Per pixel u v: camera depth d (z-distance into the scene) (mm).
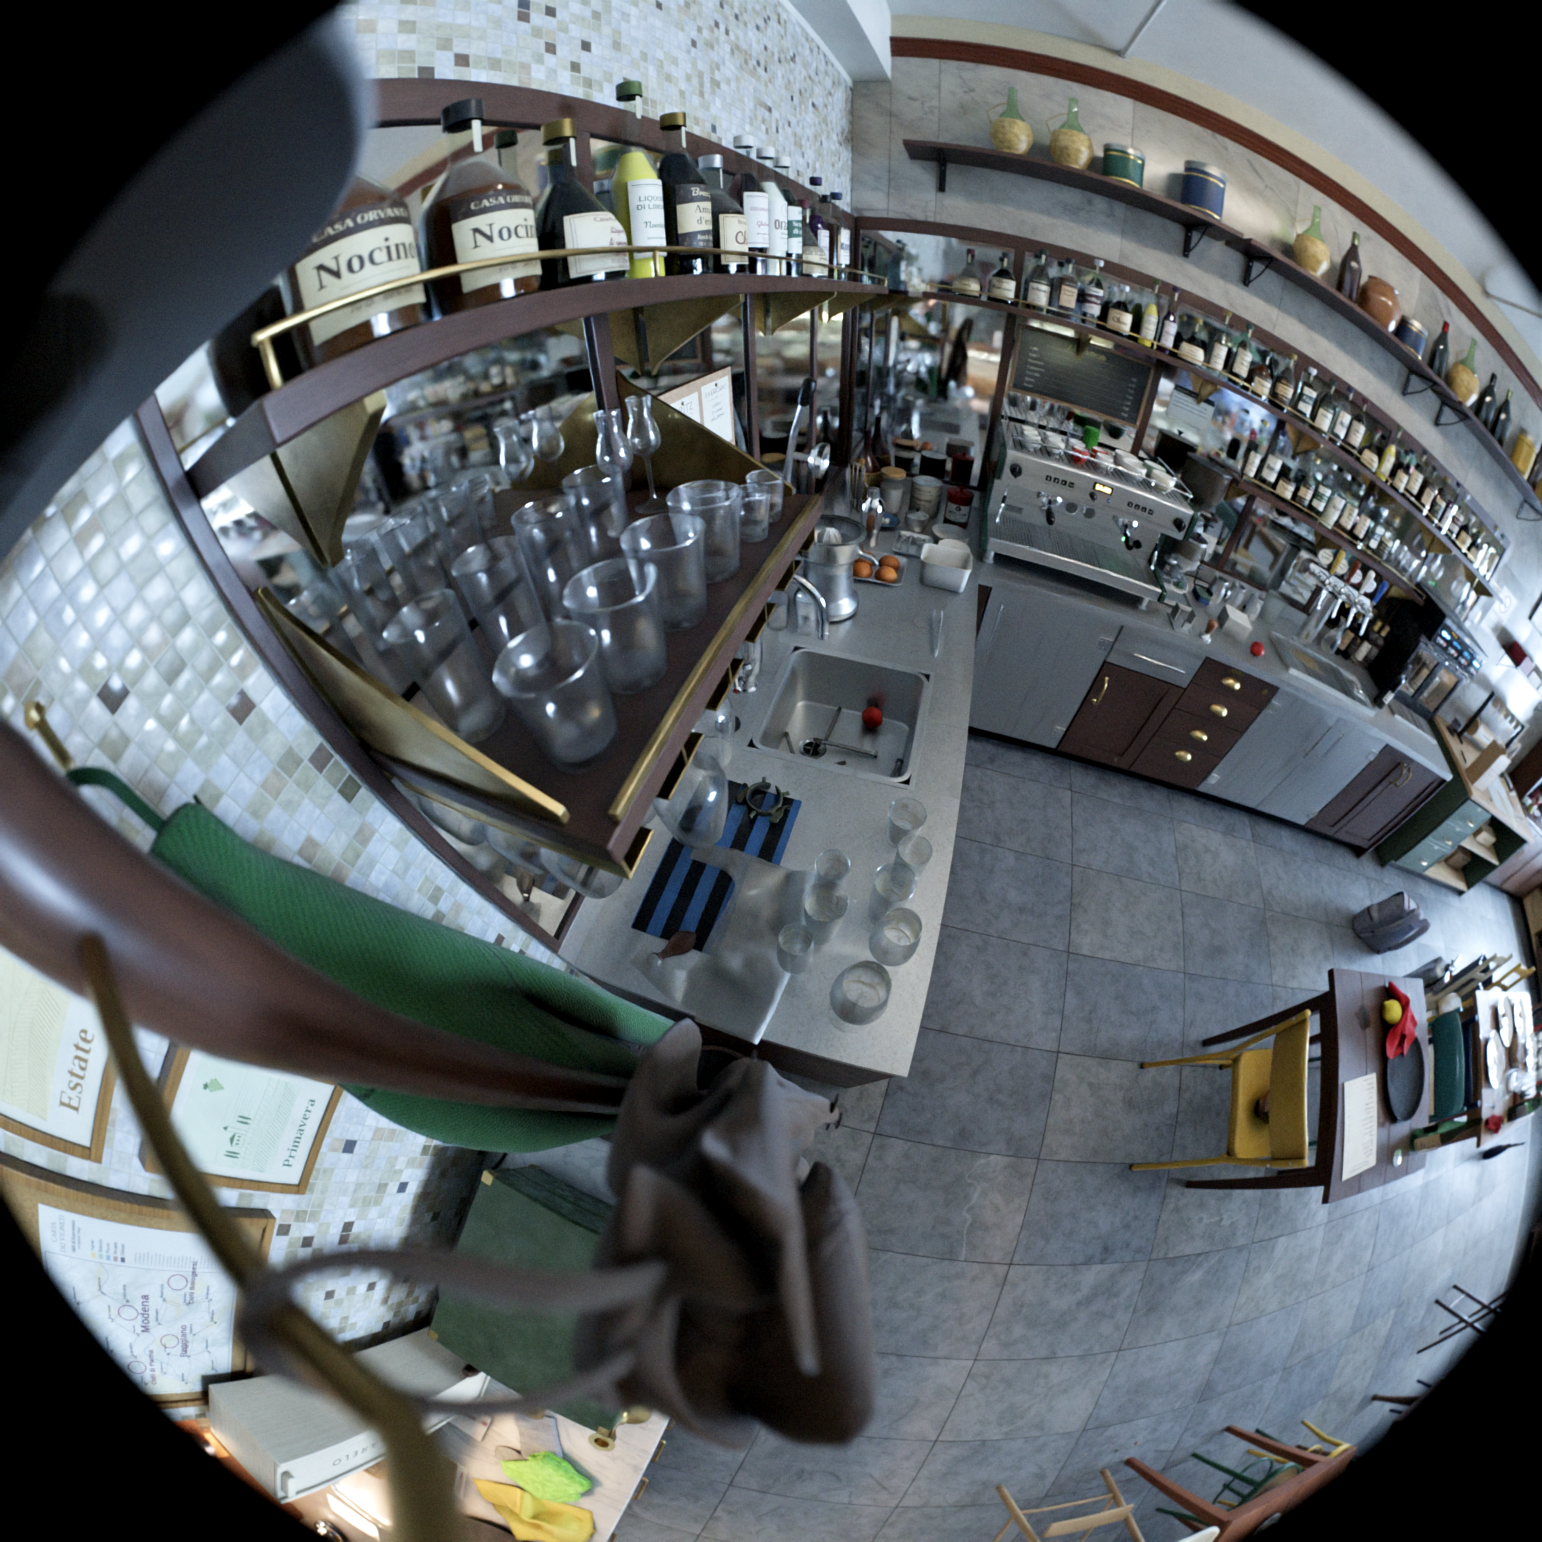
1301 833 1955
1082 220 850
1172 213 613
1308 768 1617
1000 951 1745
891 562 1606
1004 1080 1458
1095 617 1610
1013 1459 465
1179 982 1592
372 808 410
